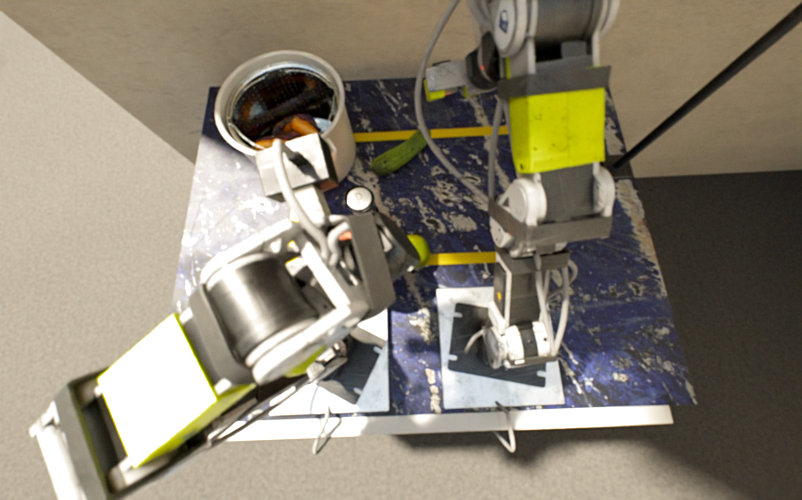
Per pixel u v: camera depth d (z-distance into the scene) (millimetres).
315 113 743
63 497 205
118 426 204
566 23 235
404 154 685
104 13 670
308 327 198
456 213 684
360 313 215
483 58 316
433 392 582
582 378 585
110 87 858
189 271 657
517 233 296
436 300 631
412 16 707
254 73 606
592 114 258
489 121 750
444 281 641
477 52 358
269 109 685
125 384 205
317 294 246
